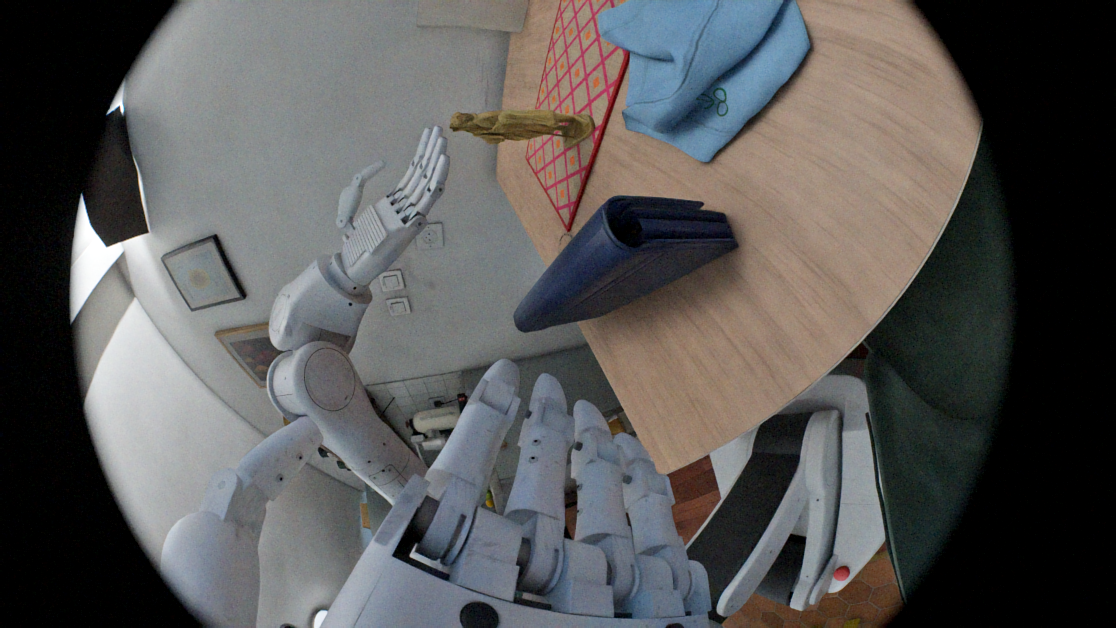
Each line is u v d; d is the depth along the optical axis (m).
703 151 0.148
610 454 0.081
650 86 0.168
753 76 0.091
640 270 0.140
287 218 0.557
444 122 0.592
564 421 0.085
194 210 0.354
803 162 0.093
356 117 0.489
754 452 0.375
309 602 0.612
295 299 0.207
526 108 0.445
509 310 1.142
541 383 0.109
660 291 0.225
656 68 0.163
